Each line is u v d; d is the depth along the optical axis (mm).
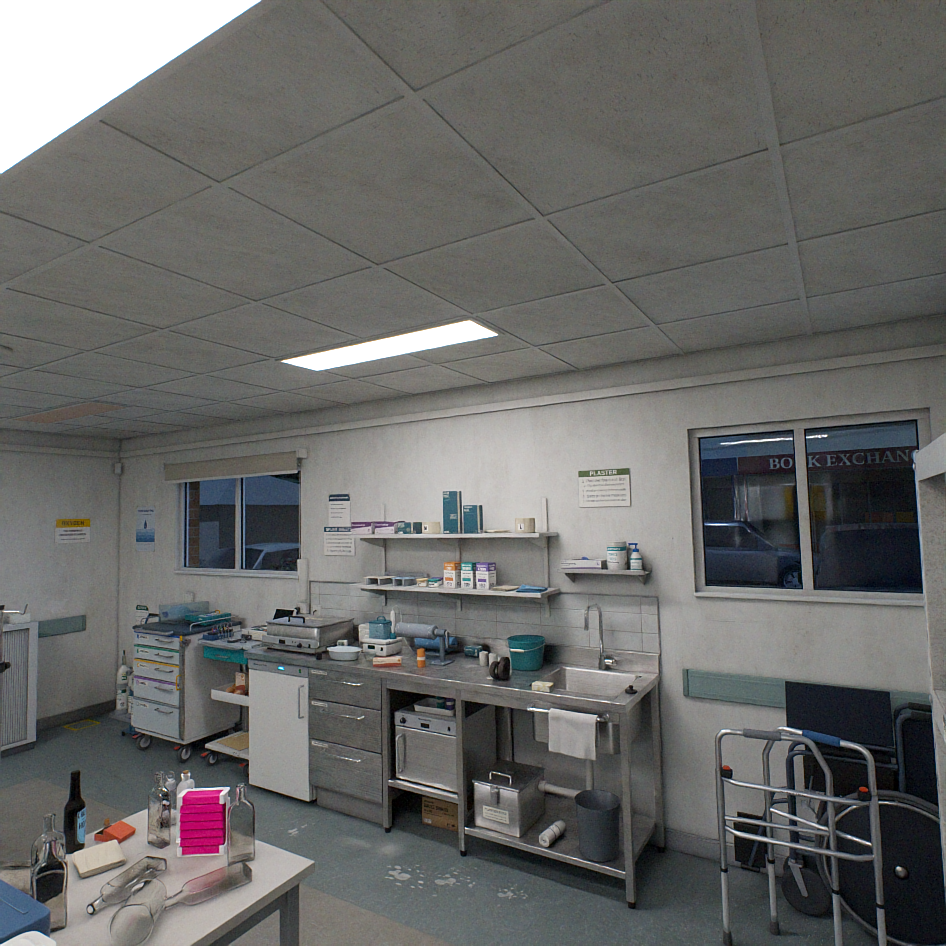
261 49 1090
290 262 1993
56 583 5466
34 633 4906
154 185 1519
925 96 1259
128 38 1041
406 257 1963
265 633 4373
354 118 1282
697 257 2035
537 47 1101
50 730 5290
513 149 1407
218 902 1554
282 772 3879
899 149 1445
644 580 3317
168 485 5589
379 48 1094
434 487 4073
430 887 2914
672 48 1111
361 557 4371
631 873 2723
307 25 1039
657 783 3182
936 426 2704
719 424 3169
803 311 2602
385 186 1550
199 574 5303
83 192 1543
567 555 3568
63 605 5505
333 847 3291
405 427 4219
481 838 3345
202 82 1168
